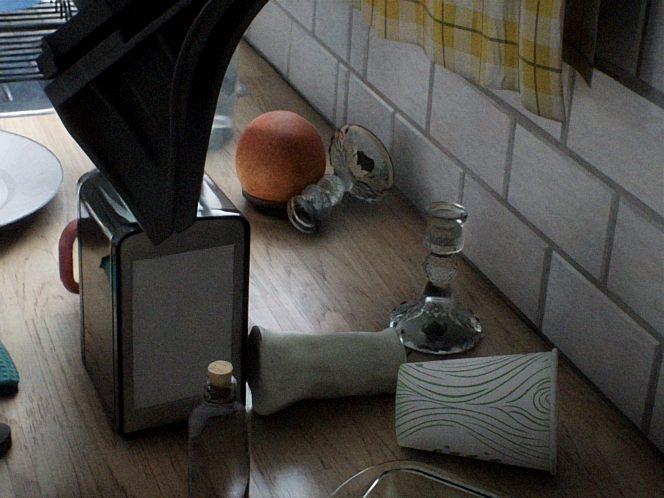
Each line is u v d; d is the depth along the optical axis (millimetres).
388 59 1232
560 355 999
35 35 1562
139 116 588
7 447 838
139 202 598
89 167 1259
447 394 835
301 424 888
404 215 1206
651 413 885
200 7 569
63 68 575
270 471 838
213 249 828
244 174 1171
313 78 1430
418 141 1188
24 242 1106
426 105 1164
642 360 885
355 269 1102
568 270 964
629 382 903
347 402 917
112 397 852
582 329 954
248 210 1194
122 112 583
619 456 879
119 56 565
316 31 1406
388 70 1235
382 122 1263
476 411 827
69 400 896
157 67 580
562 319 980
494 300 1068
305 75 1453
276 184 1159
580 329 957
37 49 1580
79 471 825
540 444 818
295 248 1130
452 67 964
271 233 1154
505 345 1003
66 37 572
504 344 1004
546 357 837
